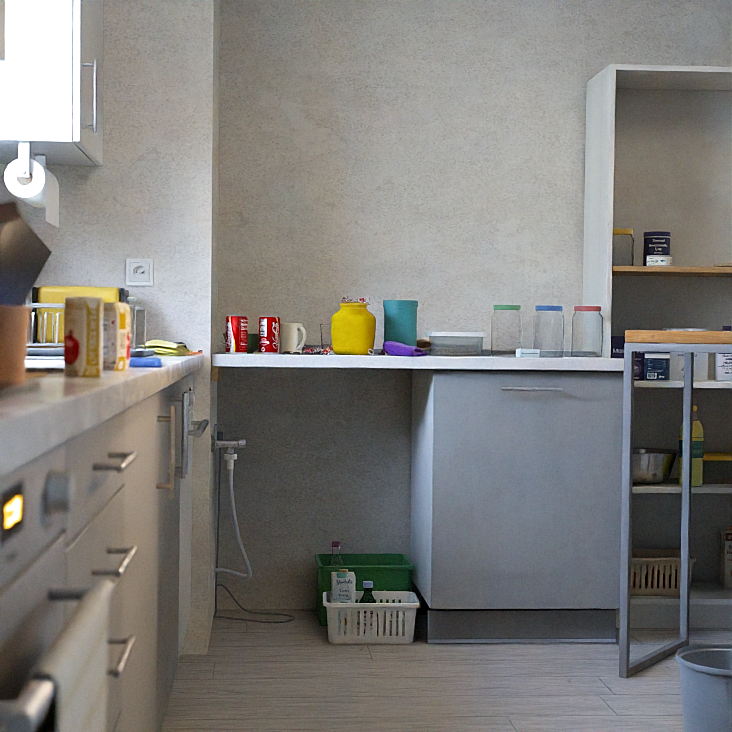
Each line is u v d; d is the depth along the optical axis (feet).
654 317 15.440
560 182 15.400
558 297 15.430
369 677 12.250
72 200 12.860
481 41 15.287
